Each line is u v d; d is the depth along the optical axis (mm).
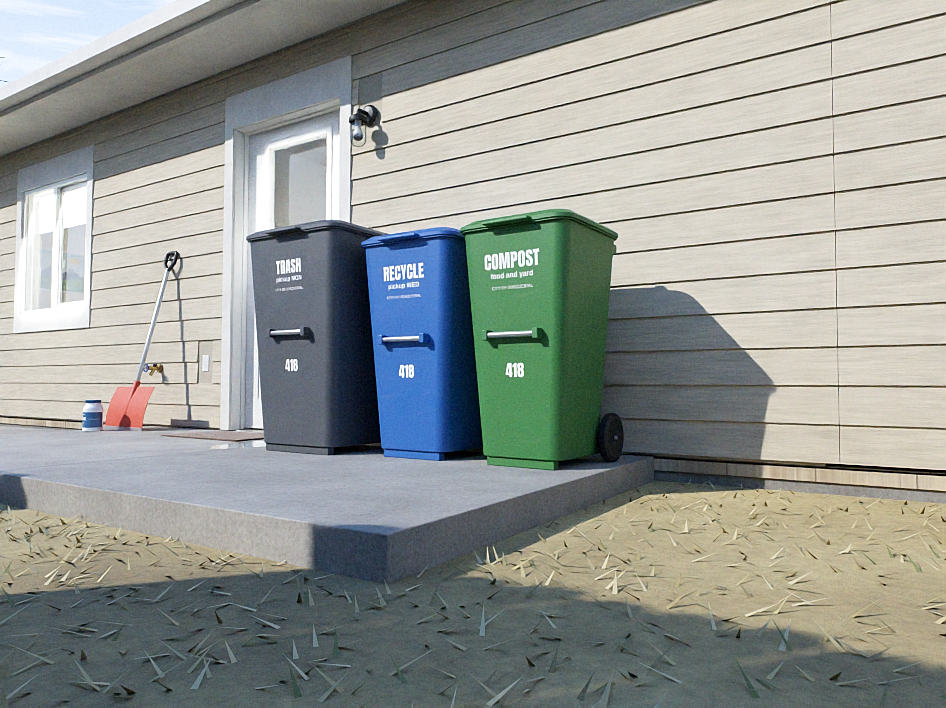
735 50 2853
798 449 2669
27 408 6020
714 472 2848
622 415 3059
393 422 2916
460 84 3612
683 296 2935
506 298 2590
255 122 4490
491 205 3474
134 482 2192
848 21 2629
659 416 2969
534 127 3360
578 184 3219
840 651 1089
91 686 959
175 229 4930
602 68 3180
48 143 5976
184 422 4788
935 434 2436
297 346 3081
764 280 2764
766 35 2791
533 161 3354
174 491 2014
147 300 5082
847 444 2581
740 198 2819
